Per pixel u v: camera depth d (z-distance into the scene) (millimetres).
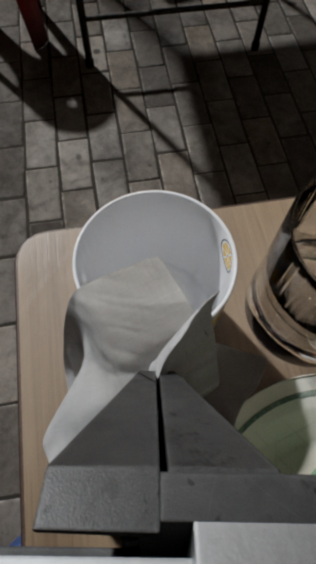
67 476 64
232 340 262
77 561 56
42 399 245
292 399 230
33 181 1235
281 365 256
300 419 230
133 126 1336
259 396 229
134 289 181
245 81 1431
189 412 100
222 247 209
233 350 258
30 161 1269
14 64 1449
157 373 151
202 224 216
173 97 1396
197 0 1621
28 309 269
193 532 55
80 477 64
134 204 213
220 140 1316
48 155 1279
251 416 226
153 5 1603
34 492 224
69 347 237
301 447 232
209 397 243
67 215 1186
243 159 1285
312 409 231
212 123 1349
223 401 236
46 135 1313
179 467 66
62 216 1187
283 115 1366
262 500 58
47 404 244
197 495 58
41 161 1269
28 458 231
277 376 253
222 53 1490
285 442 230
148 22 1559
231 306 272
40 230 1162
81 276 201
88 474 65
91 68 1447
